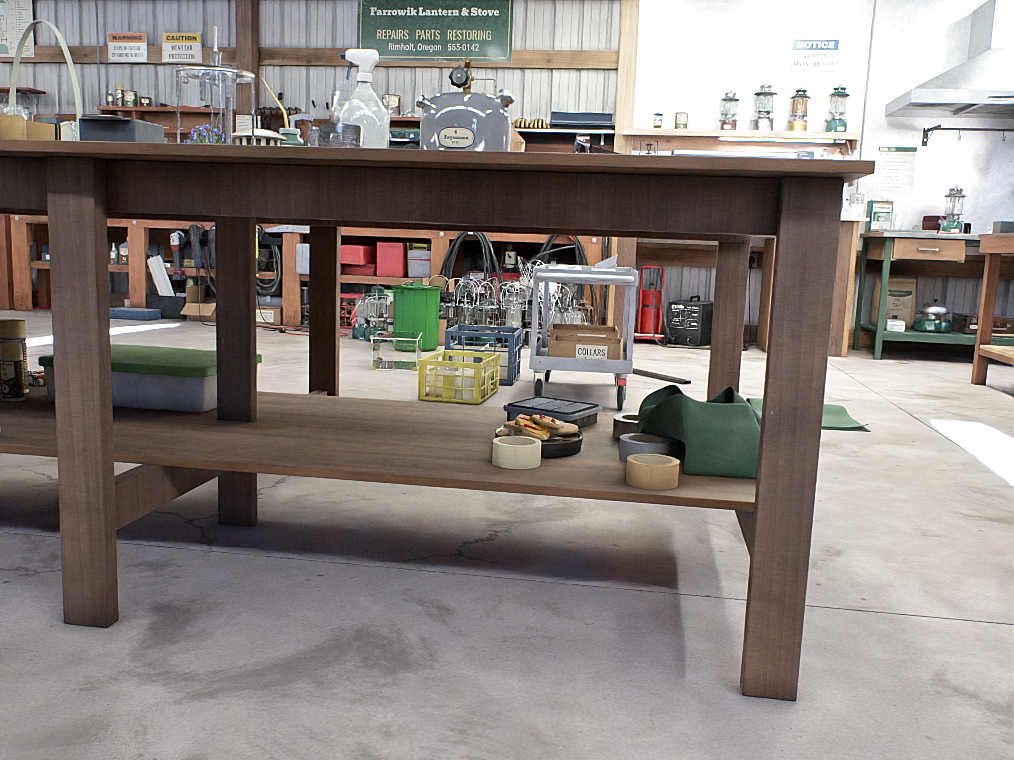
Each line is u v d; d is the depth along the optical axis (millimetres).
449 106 1477
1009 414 4346
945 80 6163
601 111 7304
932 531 2432
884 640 1728
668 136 7100
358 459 1875
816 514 2549
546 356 4464
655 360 5907
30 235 7521
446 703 1430
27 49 7904
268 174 1520
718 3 6917
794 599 1454
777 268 1385
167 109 7578
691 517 2474
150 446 1917
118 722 1338
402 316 5831
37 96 8015
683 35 6987
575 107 7347
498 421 2330
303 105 7656
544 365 4026
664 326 7441
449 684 1491
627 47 7034
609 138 7268
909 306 6802
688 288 7408
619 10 7175
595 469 1868
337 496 2543
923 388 5106
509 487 1736
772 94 6888
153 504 1829
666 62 7034
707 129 7061
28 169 1582
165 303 7372
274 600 1805
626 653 1630
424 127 1511
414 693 1457
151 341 5877
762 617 1466
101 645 1582
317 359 2798
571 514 2459
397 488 2648
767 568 1453
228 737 1310
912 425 3962
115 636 1619
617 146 7153
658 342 6742
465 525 2328
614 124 7305
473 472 1806
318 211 1516
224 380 2199
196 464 1826
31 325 6534
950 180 6856
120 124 1756
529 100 7375
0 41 7930
